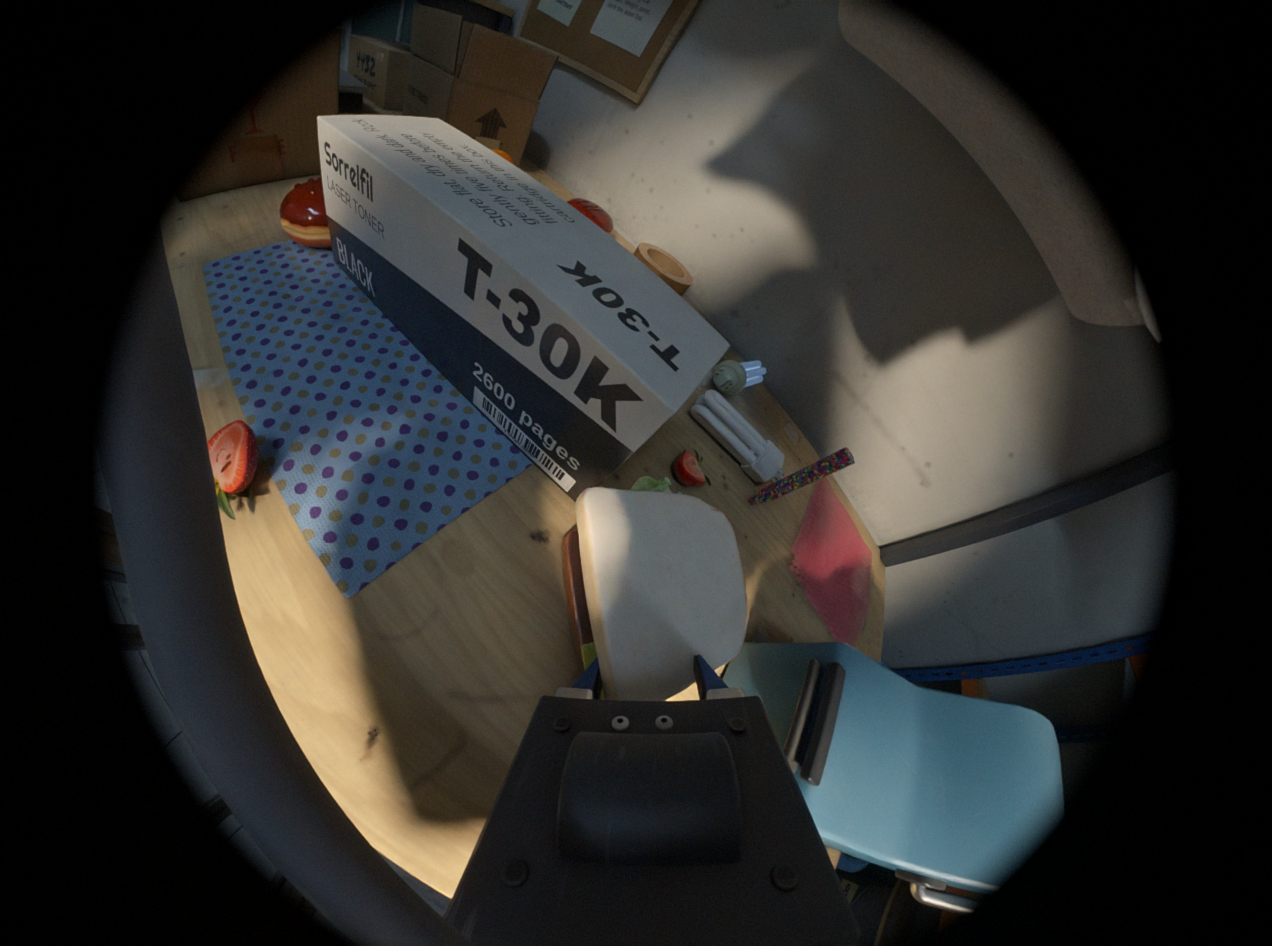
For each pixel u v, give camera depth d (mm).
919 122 182
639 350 133
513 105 295
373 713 109
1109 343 157
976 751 98
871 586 443
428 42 186
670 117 330
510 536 190
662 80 294
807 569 328
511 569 182
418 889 397
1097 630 266
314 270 170
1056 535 294
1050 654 352
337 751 91
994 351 272
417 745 114
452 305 149
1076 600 290
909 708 136
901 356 361
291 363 143
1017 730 92
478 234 112
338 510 138
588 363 132
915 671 601
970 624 470
